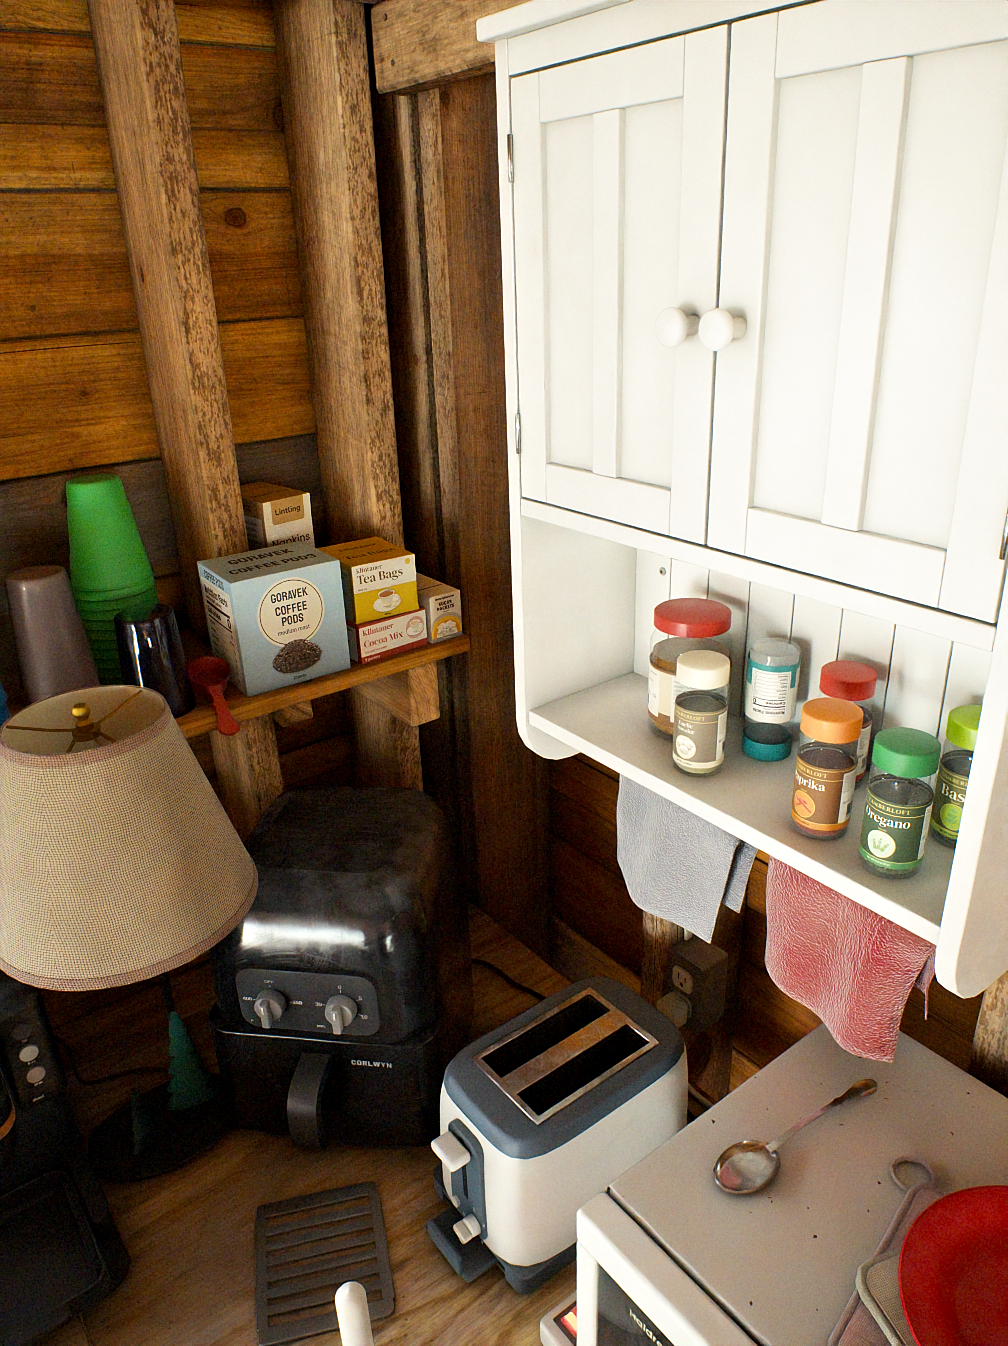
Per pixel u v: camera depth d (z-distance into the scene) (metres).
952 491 0.564
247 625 1.067
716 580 0.928
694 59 0.615
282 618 1.088
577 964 1.623
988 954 0.675
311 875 1.028
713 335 0.629
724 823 0.793
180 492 1.195
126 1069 1.240
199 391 1.079
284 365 1.285
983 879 0.624
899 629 0.781
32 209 1.053
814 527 0.641
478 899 1.524
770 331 0.635
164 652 1.161
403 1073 1.046
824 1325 0.618
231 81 1.137
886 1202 0.698
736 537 0.697
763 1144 0.741
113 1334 0.924
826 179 0.573
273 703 1.099
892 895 0.683
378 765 1.470
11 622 1.173
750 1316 0.626
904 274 0.551
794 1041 1.244
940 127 0.512
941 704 0.769
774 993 1.250
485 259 1.179
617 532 0.798
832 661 0.808
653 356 0.723
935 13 0.491
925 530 0.585
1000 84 0.483
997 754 0.577
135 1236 1.021
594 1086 0.950
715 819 0.801
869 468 0.603
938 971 0.659
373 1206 1.042
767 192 0.601
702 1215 0.695
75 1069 1.186
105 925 0.810
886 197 0.540
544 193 0.764
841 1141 0.748
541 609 0.952
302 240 1.225
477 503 1.284
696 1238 0.678
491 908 1.545
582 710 0.977
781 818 0.781
